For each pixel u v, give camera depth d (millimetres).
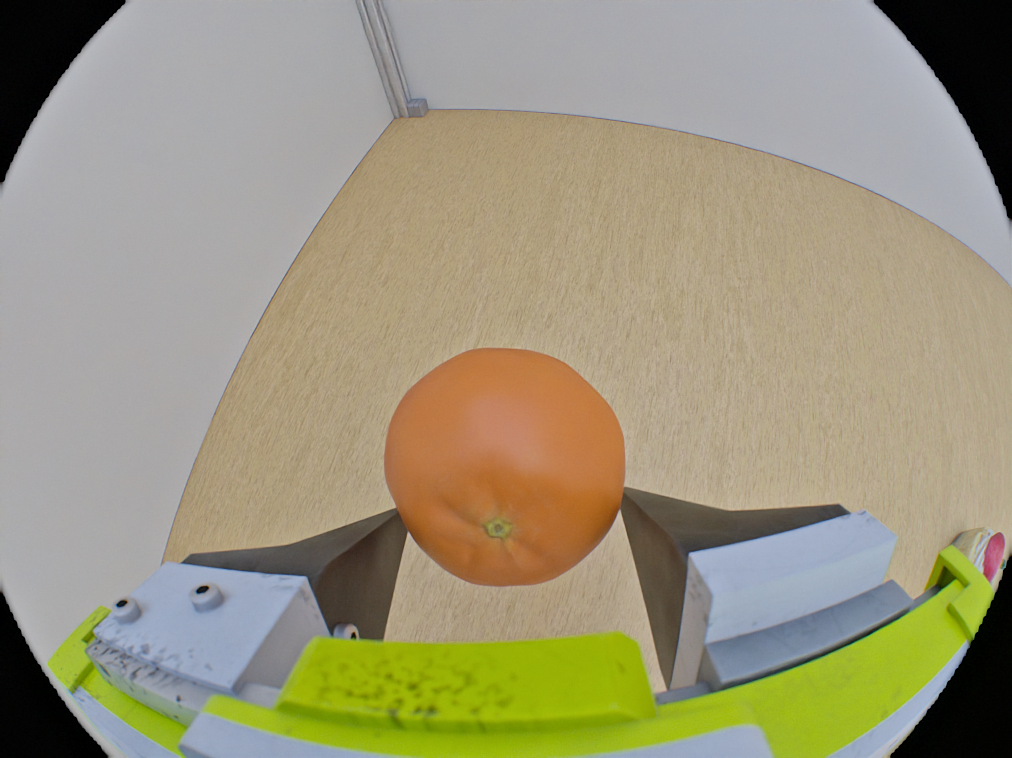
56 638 138
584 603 230
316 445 291
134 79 150
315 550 84
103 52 107
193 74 195
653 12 278
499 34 345
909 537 204
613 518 102
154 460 255
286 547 86
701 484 249
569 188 365
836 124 296
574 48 341
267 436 298
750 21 246
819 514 66
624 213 346
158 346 246
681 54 309
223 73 219
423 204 378
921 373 251
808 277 301
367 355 316
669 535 74
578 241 337
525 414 90
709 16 260
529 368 99
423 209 375
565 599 232
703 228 331
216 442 302
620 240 334
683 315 299
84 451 192
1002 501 179
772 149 363
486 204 367
